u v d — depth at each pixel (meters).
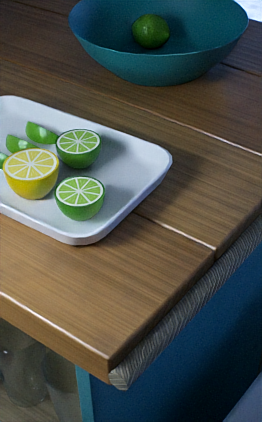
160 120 0.841
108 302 0.615
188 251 0.663
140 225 0.694
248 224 0.710
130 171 0.756
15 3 1.138
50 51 0.991
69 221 0.694
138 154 0.770
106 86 0.908
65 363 1.061
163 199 0.724
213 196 0.727
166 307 0.617
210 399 0.992
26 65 0.961
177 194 0.730
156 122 0.838
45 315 0.604
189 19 0.992
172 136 0.814
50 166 0.703
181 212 0.708
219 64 0.951
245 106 0.864
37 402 1.004
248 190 0.733
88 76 0.930
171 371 0.810
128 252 0.664
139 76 0.863
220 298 0.850
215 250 0.668
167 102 0.873
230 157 0.780
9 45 1.012
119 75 0.894
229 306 0.891
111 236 0.682
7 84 0.920
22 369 1.052
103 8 0.977
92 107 0.867
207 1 0.976
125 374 0.571
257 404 0.804
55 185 0.740
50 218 0.698
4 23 1.076
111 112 0.857
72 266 0.651
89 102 0.877
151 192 0.734
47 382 1.032
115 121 0.841
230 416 0.795
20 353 1.076
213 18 0.970
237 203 0.717
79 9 0.940
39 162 0.709
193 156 0.782
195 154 0.785
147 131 0.823
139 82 0.892
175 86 0.904
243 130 0.822
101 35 0.966
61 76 0.932
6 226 0.696
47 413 0.988
